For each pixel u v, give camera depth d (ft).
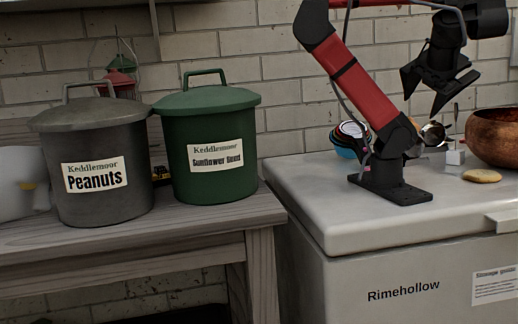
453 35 2.659
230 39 4.067
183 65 4.036
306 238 2.862
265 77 4.207
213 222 2.410
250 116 2.681
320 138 4.451
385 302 2.640
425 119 4.632
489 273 2.741
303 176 3.432
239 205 2.630
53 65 3.824
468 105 4.694
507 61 4.669
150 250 2.490
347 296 2.579
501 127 3.024
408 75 3.051
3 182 2.511
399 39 4.384
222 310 4.312
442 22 2.655
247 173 2.715
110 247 2.327
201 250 2.550
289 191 3.180
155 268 2.520
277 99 4.277
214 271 4.544
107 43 3.870
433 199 2.756
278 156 4.406
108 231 2.396
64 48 3.812
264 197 2.733
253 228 2.565
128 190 2.477
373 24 4.299
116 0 3.490
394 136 2.779
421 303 2.693
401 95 4.520
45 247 2.262
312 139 4.437
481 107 4.729
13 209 2.593
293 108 4.328
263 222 2.466
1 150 2.486
